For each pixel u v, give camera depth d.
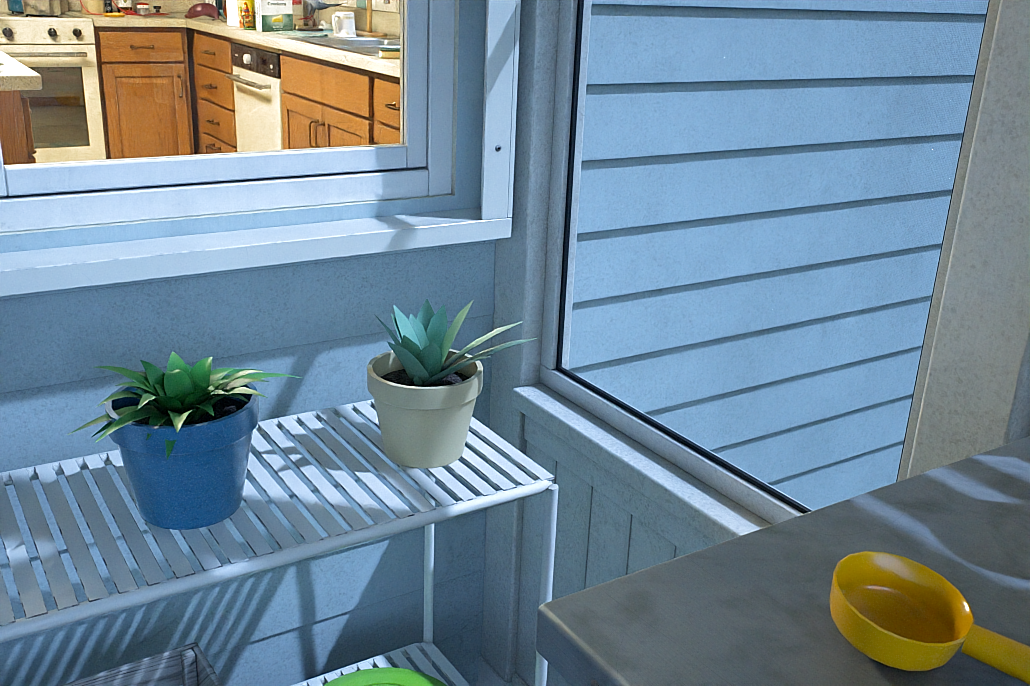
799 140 1.810
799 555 0.586
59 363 1.243
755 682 0.478
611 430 1.403
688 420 1.893
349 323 1.443
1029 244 0.826
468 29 1.404
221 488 1.034
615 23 1.526
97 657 1.396
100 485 1.117
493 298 1.566
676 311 1.785
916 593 0.524
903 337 2.176
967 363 0.891
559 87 1.394
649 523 1.334
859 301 2.052
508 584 1.671
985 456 0.722
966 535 0.616
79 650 1.379
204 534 1.427
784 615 0.530
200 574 0.966
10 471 1.140
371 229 1.348
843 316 2.051
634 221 1.661
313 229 1.334
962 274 0.882
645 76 1.579
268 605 1.521
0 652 1.321
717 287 1.826
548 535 1.199
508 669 1.723
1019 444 0.743
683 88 1.639
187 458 0.993
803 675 0.484
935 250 2.149
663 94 1.619
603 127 1.571
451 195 1.475
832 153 1.879
